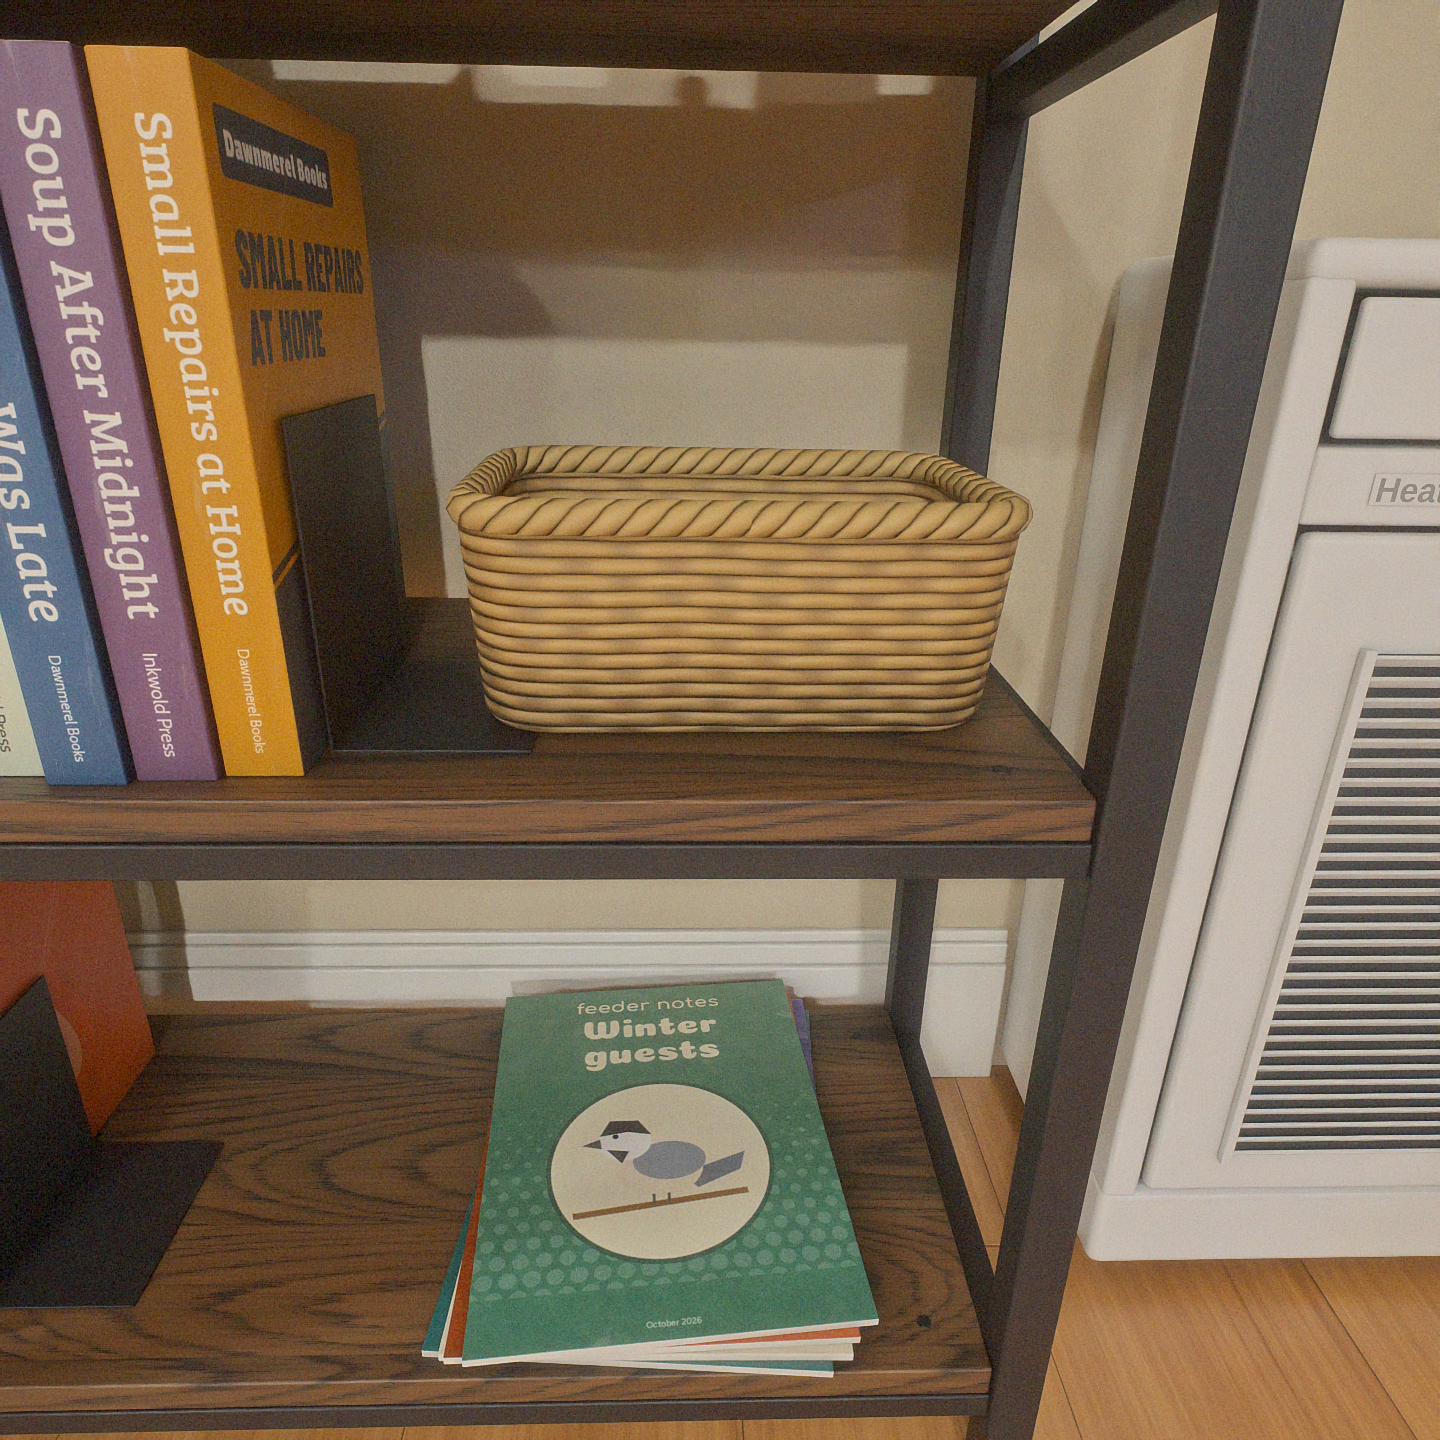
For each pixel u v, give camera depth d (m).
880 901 0.769
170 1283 0.529
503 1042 0.677
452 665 0.492
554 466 0.510
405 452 0.628
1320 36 0.273
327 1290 0.527
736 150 0.568
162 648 0.351
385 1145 0.618
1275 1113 0.580
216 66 0.304
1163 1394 0.582
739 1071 0.655
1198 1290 0.644
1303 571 0.457
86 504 0.331
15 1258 0.540
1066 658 0.673
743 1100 0.631
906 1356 0.498
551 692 0.401
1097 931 0.387
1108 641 0.363
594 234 0.583
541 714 0.406
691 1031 0.691
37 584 0.337
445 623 0.562
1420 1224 0.630
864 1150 0.620
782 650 0.399
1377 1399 0.581
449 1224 0.566
